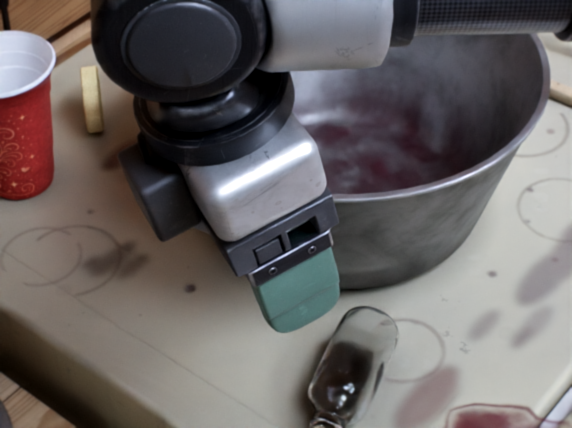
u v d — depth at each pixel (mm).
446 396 813
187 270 901
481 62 938
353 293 881
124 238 926
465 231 874
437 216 811
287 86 547
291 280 591
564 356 834
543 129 1004
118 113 1032
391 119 1004
